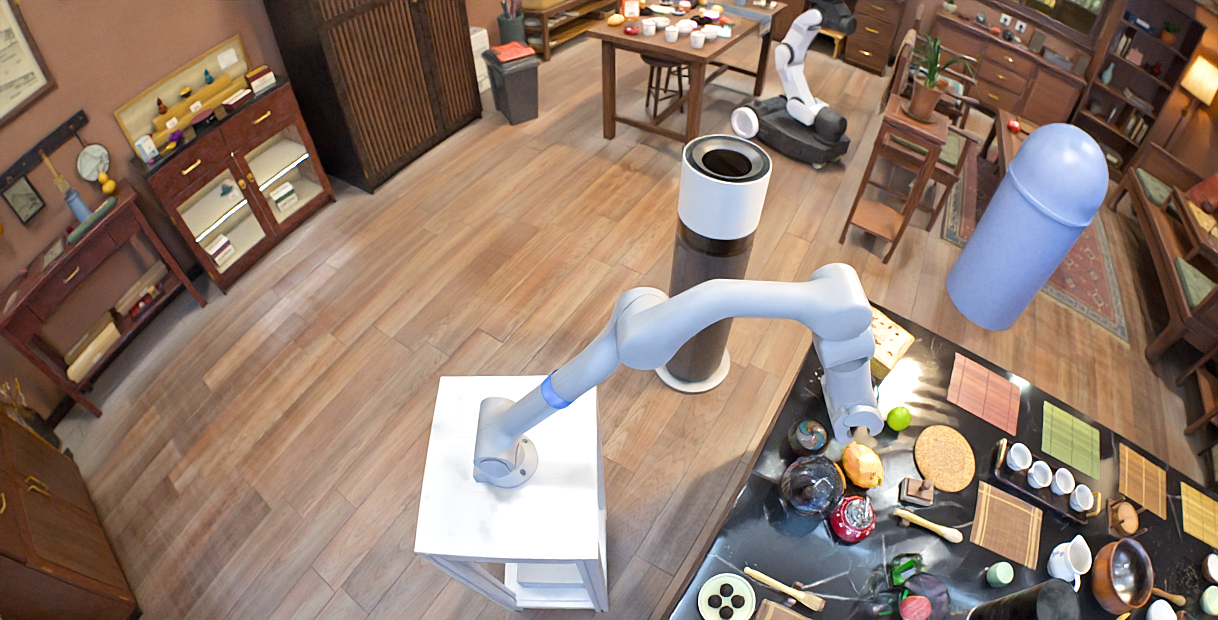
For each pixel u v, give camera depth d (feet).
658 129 9.250
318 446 5.799
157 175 5.386
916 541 2.572
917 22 8.321
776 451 2.983
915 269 7.872
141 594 4.178
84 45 4.043
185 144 5.639
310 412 6.102
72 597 2.972
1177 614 1.882
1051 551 2.410
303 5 5.959
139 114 5.423
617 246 8.054
